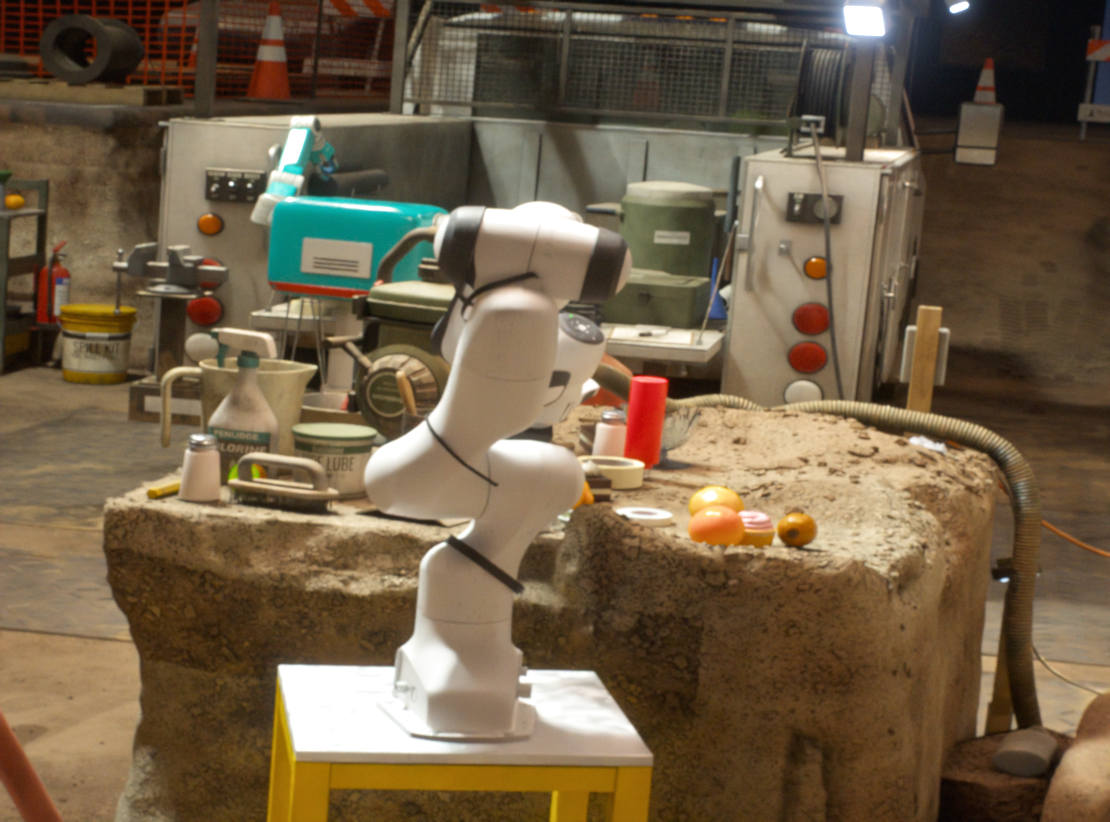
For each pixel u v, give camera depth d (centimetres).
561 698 305.4
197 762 349.7
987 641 658.9
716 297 748.2
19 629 606.9
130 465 851.1
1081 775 379.1
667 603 322.1
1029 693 451.3
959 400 1176.7
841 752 325.2
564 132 943.8
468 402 280.8
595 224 846.0
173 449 891.7
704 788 327.6
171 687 351.1
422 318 378.0
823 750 325.5
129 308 1063.5
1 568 675.1
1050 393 1227.1
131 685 561.7
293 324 683.1
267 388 369.4
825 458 412.5
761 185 687.9
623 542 321.1
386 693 302.7
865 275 692.6
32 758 500.3
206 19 714.7
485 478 285.8
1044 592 728.9
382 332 382.4
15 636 601.4
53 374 1074.1
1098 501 901.1
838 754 325.3
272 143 714.1
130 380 1070.5
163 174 723.8
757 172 692.5
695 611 322.2
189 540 342.6
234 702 347.1
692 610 322.1
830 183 689.7
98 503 777.7
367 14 1809.0
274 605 340.3
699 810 327.5
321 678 308.1
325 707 294.5
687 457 418.2
